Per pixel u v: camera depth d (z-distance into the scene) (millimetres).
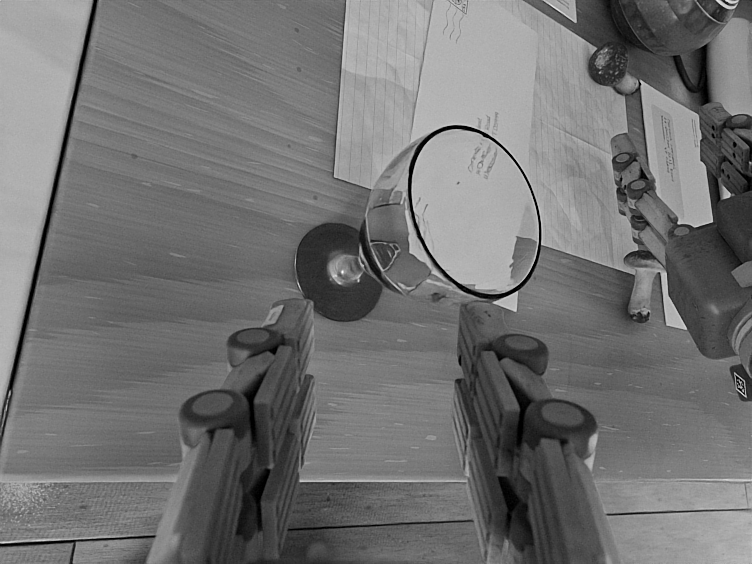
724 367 509
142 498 1041
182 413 116
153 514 1046
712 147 397
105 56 255
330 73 326
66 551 961
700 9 458
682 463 442
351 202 315
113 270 238
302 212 296
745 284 277
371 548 1278
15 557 922
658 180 509
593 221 441
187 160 267
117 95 255
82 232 235
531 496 114
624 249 457
